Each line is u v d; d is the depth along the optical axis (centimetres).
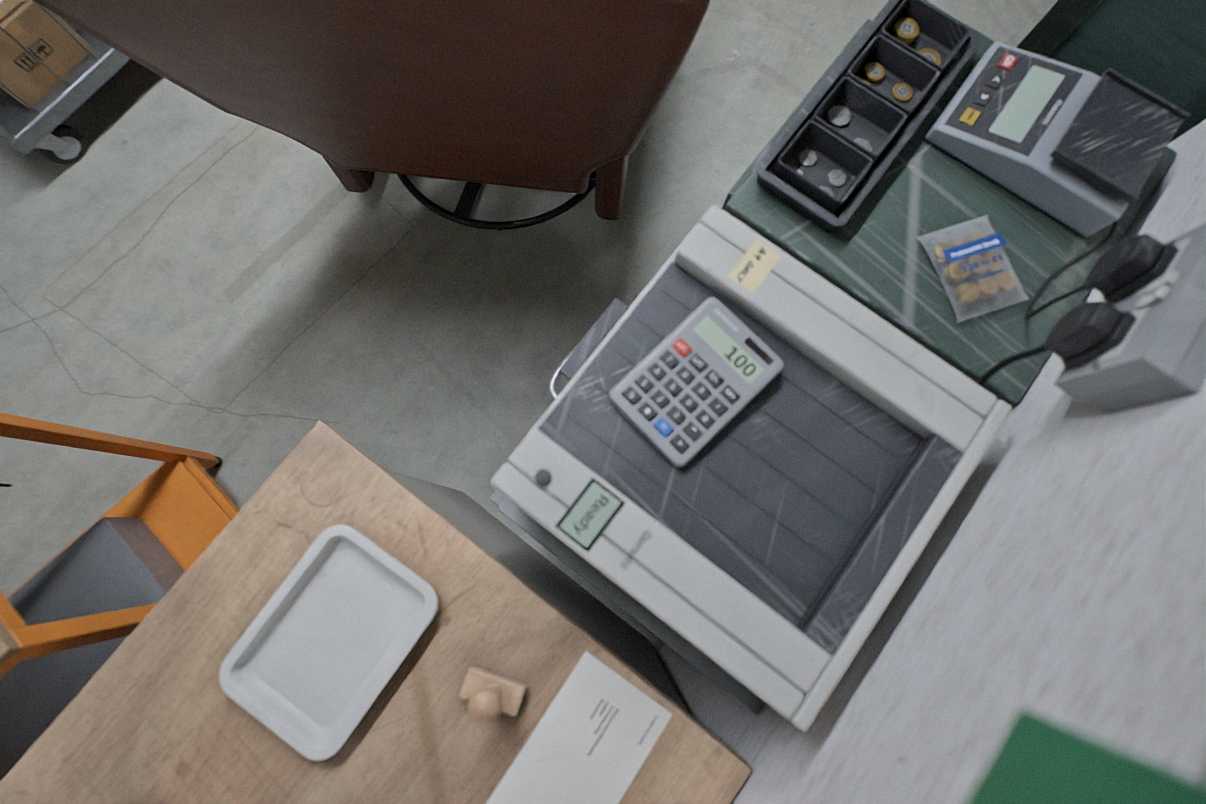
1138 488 42.8
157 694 63.8
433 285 151.9
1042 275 68.1
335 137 107.5
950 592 54.1
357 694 63.6
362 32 70.8
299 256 153.1
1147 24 73.1
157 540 123.3
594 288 152.2
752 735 69.2
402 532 67.5
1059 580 43.6
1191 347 44.4
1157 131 64.7
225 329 149.0
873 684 55.1
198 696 63.8
